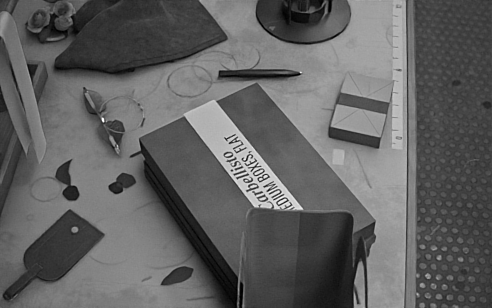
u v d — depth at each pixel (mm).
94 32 1369
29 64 1330
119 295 1116
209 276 1135
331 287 959
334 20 1425
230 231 1072
